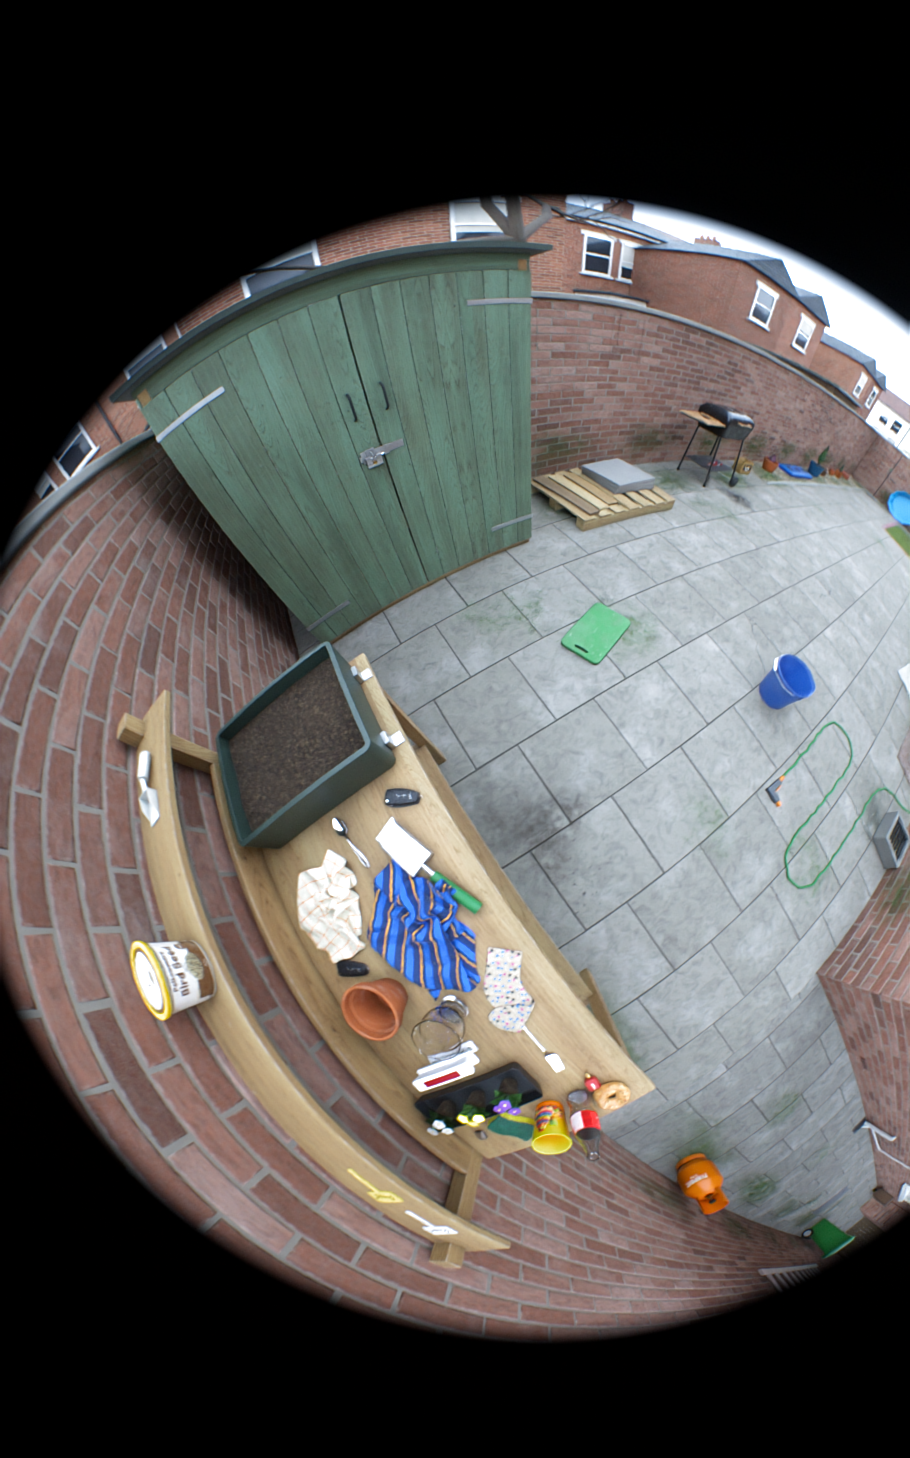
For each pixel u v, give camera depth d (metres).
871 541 2.532
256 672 1.092
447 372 0.642
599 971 1.342
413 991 0.564
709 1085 1.136
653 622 1.800
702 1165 0.818
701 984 1.314
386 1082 0.460
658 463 2.417
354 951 0.569
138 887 0.257
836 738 1.654
